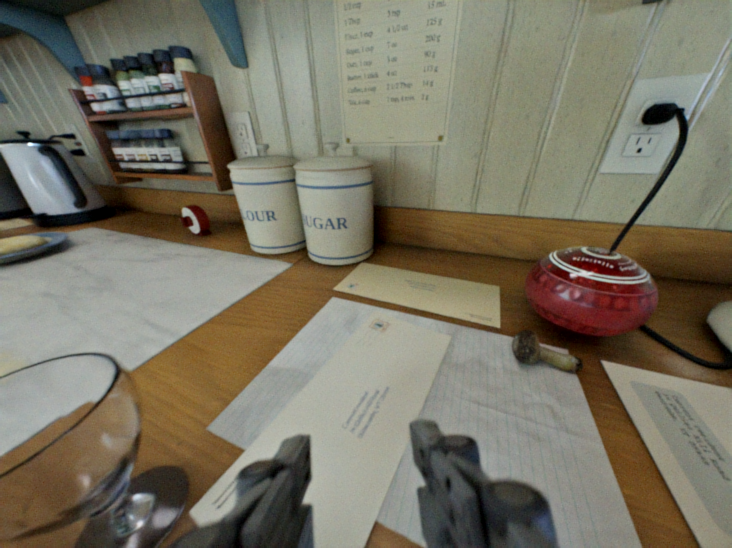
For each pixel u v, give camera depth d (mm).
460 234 494
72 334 314
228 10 459
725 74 305
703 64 307
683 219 377
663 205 378
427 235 521
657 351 270
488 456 184
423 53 398
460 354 270
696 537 145
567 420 206
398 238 550
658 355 265
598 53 333
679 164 352
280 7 446
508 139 410
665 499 162
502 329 305
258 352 280
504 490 63
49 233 611
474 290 380
